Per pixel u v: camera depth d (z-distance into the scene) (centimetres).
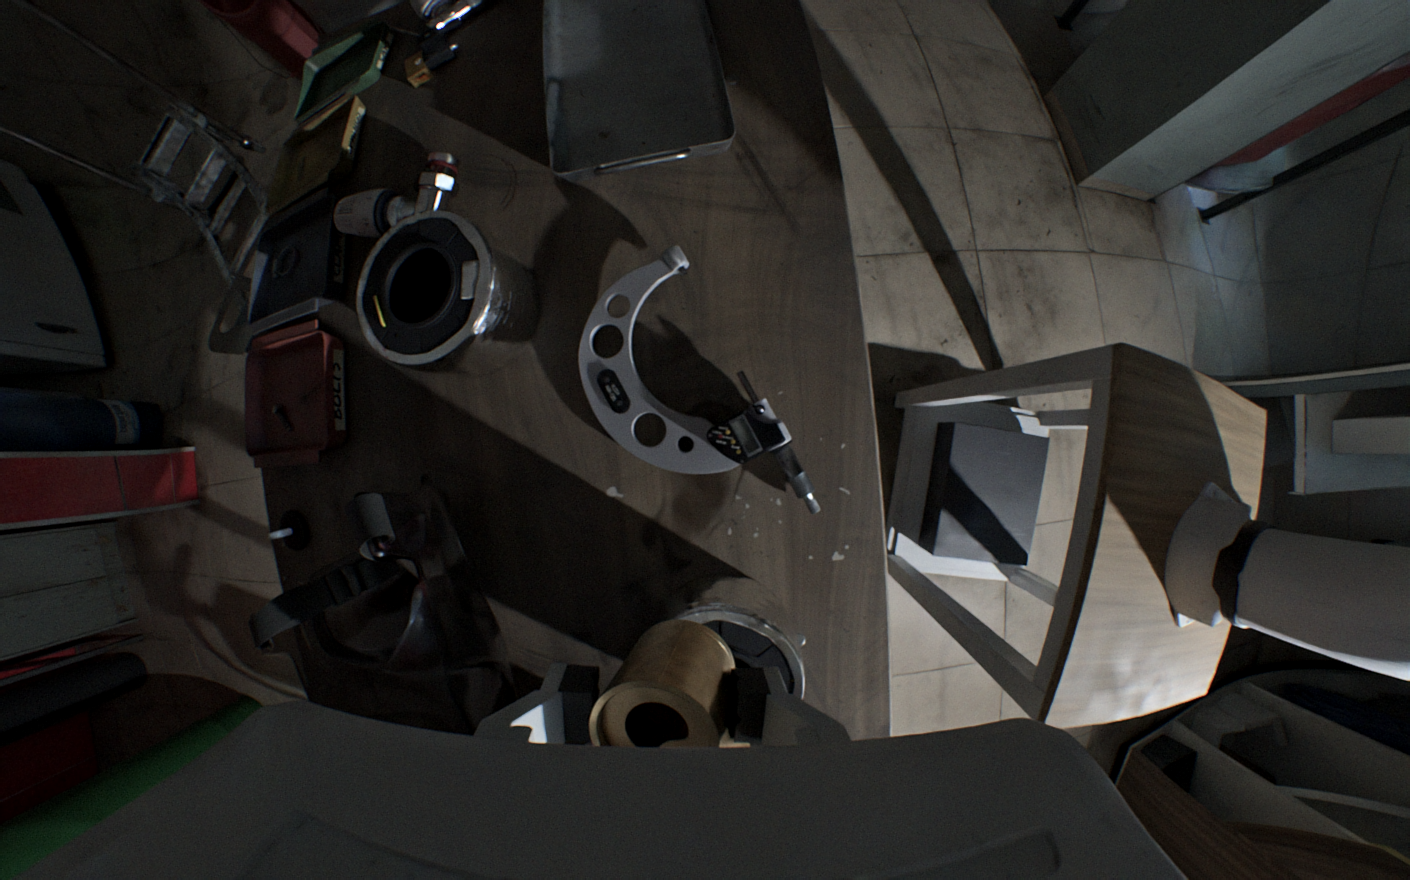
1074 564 47.9
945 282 124.0
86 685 139.9
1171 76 62.9
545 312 43.7
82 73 132.4
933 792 8.3
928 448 112.5
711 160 42.0
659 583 44.8
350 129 40.5
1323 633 23.2
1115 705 45.5
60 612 135.0
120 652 153.2
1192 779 98.9
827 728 11.5
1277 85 59.9
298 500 46.3
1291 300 114.0
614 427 43.1
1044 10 112.3
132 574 149.4
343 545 46.3
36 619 131.9
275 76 128.2
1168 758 100.3
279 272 43.7
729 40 41.0
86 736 155.7
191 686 151.7
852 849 7.0
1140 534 44.2
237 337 100.4
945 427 106.8
